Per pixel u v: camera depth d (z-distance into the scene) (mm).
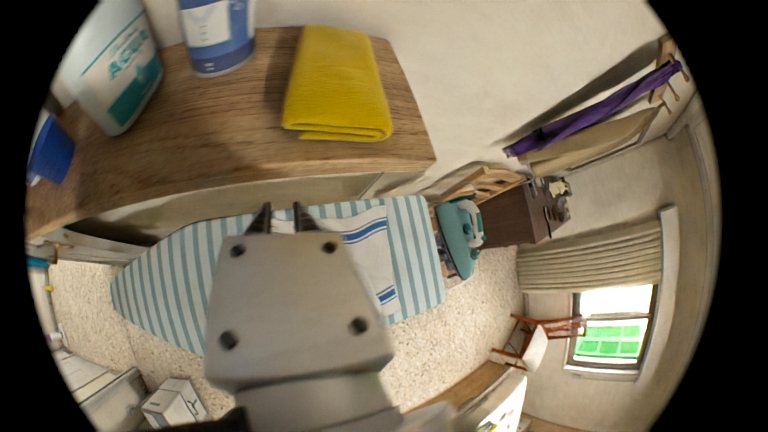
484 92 322
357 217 544
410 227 603
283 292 66
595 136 379
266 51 129
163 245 329
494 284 1904
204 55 83
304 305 64
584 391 858
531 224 963
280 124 122
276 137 120
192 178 94
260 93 121
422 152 163
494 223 1237
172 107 89
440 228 649
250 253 77
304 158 124
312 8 131
